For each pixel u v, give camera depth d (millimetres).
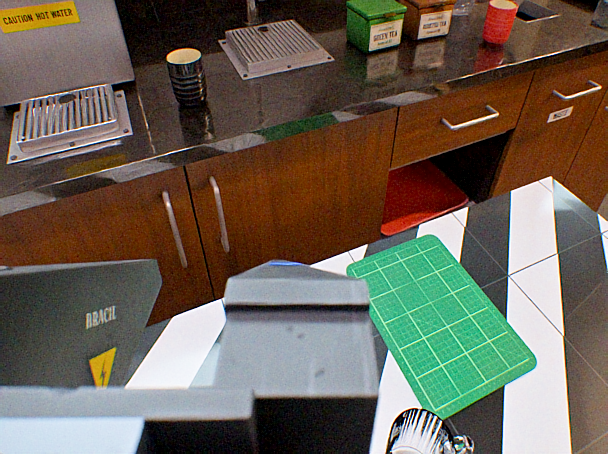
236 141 778
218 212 821
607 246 842
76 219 741
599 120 1370
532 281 778
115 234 794
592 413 611
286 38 1079
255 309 68
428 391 627
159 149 738
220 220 833
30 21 750
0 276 78
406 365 655
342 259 808
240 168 838
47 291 92
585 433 592
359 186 1028
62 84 830
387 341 684
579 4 1310
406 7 1006
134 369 648
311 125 835
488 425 597
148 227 819
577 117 1299
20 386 84
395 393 627
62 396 53
